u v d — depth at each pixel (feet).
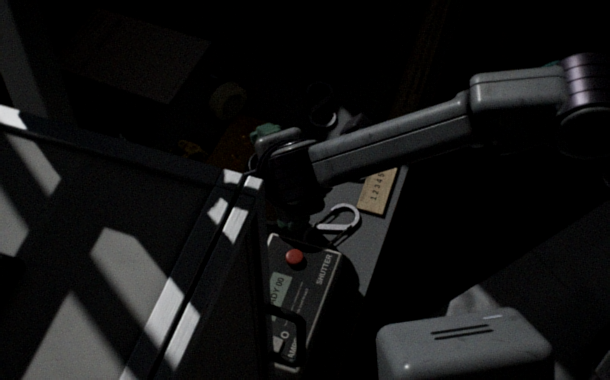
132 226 1.836
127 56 4.151
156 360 1.636
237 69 4.135
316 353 3.268
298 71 4.133
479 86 2.039
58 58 4.141
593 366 3.448
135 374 1.613
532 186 6.988
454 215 6.807
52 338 1.675
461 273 6.494
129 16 4.351
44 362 1.644
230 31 4.291
